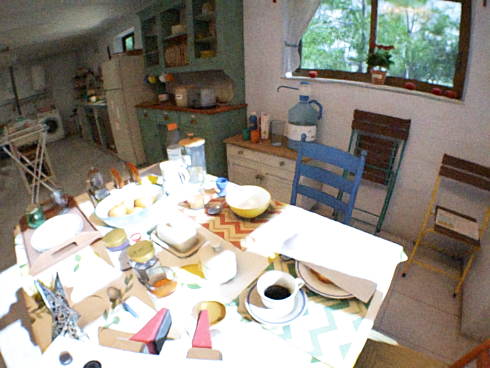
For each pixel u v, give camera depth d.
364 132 1.688
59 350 0.068
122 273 0.584
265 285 0.515
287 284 0.512
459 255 1.376
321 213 2.159
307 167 1.222
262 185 2.022
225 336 0.443
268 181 1.967
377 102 1.530
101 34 3.679
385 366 0.596
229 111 2.131
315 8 1.517
